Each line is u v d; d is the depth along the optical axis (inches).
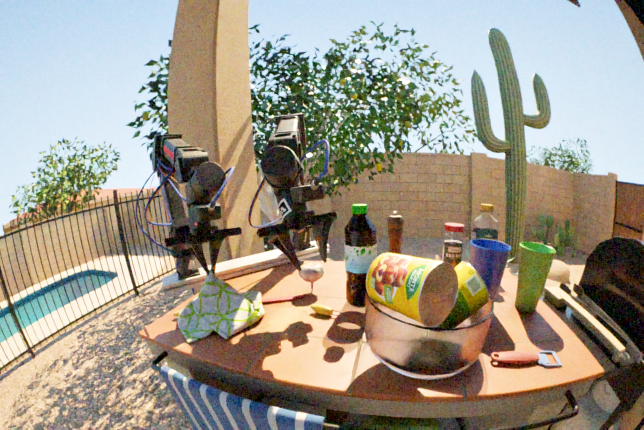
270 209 114.35
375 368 11.67
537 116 74.76
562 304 14.76
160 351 15.91
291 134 17.60
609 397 8.14
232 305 16.99
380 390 10.12
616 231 67.22
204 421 13.67
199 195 16.13
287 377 11.65
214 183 15.68
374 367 11.76
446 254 22.33
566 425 13.85
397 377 10.76
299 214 16.84
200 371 14.58
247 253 37.87
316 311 17.70
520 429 6.31
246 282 25.44
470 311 10.66
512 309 14.24
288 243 16.72
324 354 13.31
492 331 12.49
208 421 13.26
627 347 5.29
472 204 163.61
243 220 36.33
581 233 114.51
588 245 104.94
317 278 20.55
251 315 16.66
